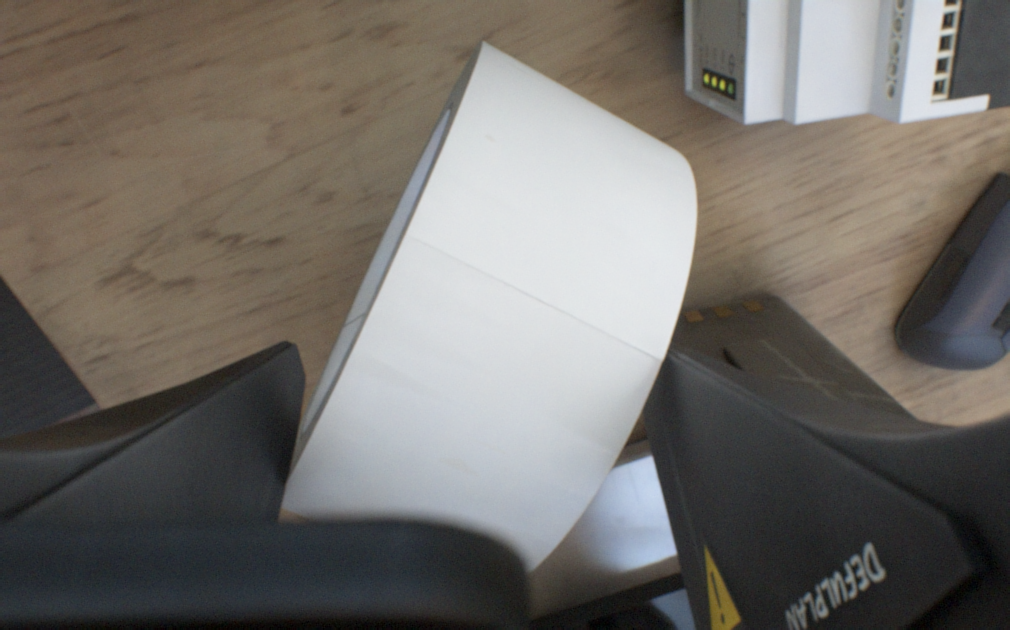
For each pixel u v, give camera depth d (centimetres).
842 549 7.4
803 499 8.1
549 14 24.8
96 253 26.1
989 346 29.8
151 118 24.5
